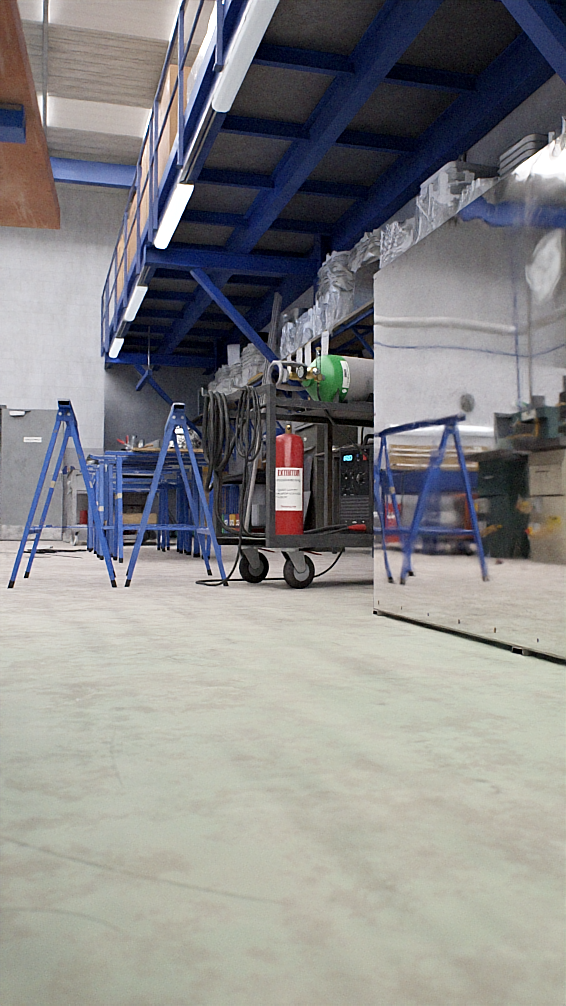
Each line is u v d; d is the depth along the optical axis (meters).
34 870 0.710
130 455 6.444
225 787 0.935
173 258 9.477
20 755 1.061
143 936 0.598
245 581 4.254
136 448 6.330
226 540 4.094
